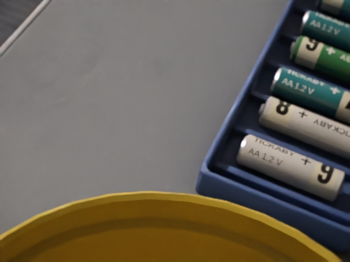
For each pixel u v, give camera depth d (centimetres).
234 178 40.8
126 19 48.6
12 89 43.3
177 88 45.3
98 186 39.8
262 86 45.9
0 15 188.4
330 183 40.0
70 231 25.0
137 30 48.1
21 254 24.1
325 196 40.4
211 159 40.0
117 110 43.4
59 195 39.1
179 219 25.9
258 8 51.4
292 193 40.3
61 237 24.8
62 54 45.7
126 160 41.2
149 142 42.3
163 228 25.8
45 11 47.9
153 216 25.7
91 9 48.7
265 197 38.9
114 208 25.1
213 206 25.4
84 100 43.6
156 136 42.6
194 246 26.2
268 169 40.6
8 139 40.9
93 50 46.3
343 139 42.2
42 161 40.3
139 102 44.1
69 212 24.3
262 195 38.9
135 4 49.7
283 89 44.6
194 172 41.4
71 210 24.4
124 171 40.7
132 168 40.9
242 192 39.1
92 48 46.4
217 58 47.5
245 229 25.7
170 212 25.6
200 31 48.9
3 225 37.4
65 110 42.9
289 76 44.6
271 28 50.2
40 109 42.6
